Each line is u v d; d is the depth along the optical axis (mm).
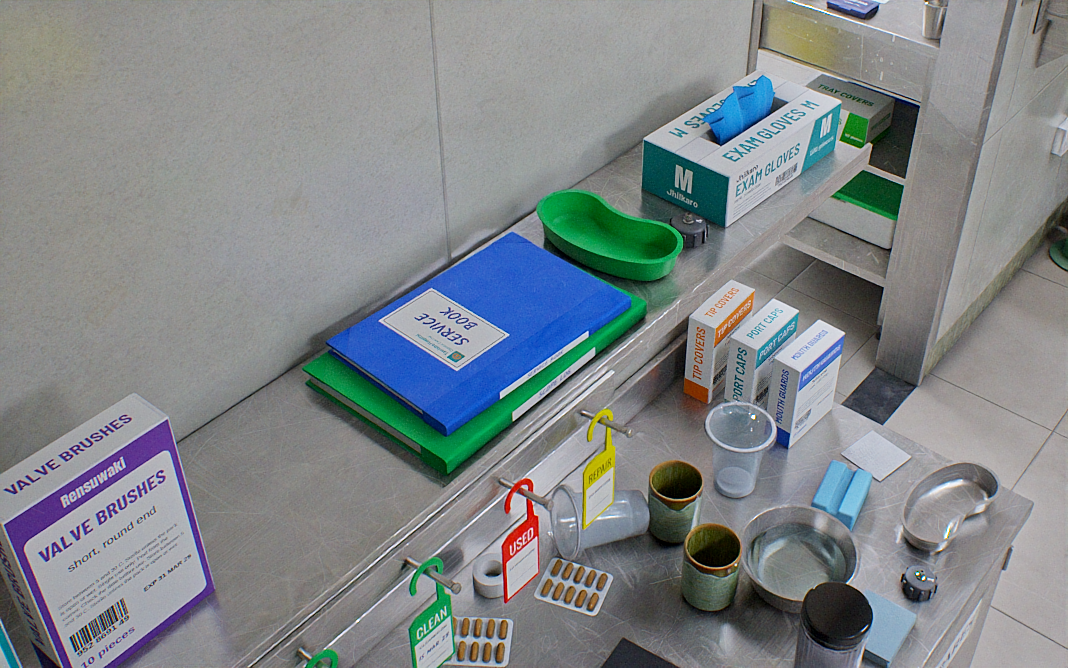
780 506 1569
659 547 1589
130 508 839
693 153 1363
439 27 1143
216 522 1003
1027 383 3133
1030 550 2684
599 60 1379
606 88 1413
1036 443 2956
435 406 1072
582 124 1402
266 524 1003
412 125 1167
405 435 1063
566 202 1363
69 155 881
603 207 1339
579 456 1693
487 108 1249
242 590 948
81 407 979
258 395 1128
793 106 1456
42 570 796
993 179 2926
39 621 816
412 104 1155
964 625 1671
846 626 1327
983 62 2569
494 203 1324
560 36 1301
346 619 962
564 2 1284
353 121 1100
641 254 1316
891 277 3136
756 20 1634
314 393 1132
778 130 1408
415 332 1154
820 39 2978
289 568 966
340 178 1116
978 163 2769
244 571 963
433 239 1263
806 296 3411
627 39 1408
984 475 1674
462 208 1282
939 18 2731
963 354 3222
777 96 1476
